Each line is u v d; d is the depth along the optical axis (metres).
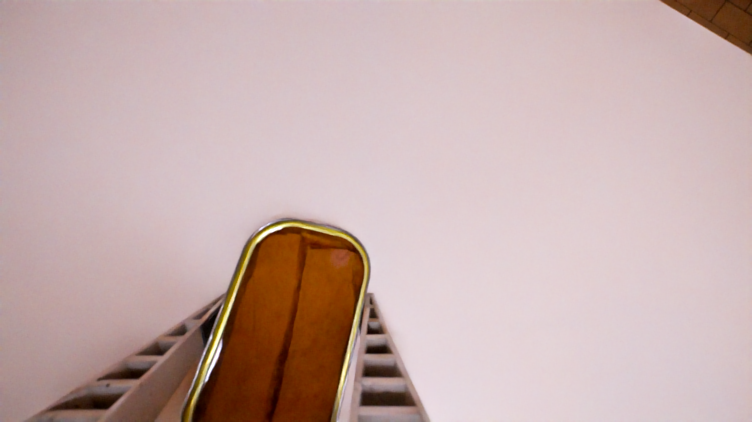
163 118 0.196
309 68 0.219
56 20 0.212
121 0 0.222
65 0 0.218
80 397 0.099
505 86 0.229
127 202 0.177
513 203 0.199
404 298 0.174
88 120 0.191
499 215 0.195
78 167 0.181
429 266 0.181
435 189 0.197
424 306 0.173
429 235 0.187
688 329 0.183
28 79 0.196
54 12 0.214
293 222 0.156
